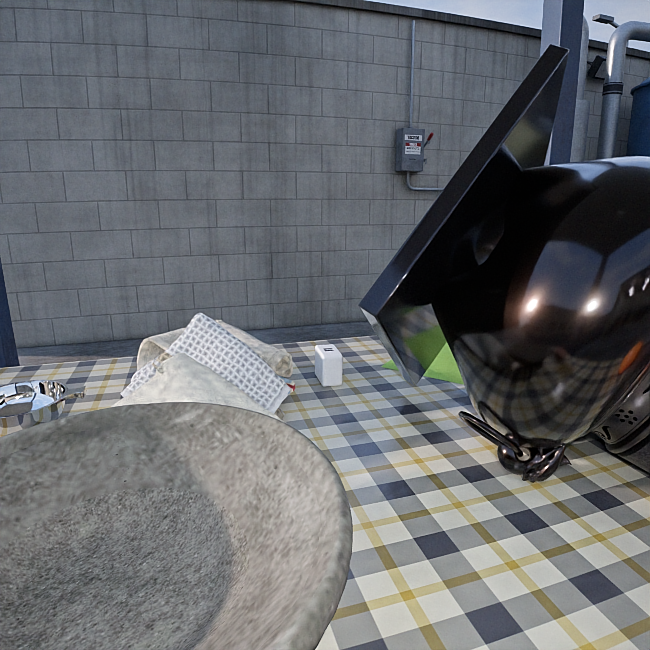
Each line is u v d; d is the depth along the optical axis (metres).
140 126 2.998
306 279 3.616
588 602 0.275
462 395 0.589
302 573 0.231
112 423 0.377
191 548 0.313
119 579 0.284
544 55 0.368
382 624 0.265
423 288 0.393
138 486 0.351
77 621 0.252
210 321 0.549
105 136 2.951
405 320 0.402
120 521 0.333
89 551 0.307
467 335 0.386
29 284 3.045
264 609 0.221
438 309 0.421
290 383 0.600
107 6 2.754
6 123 2.761
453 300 0.400
